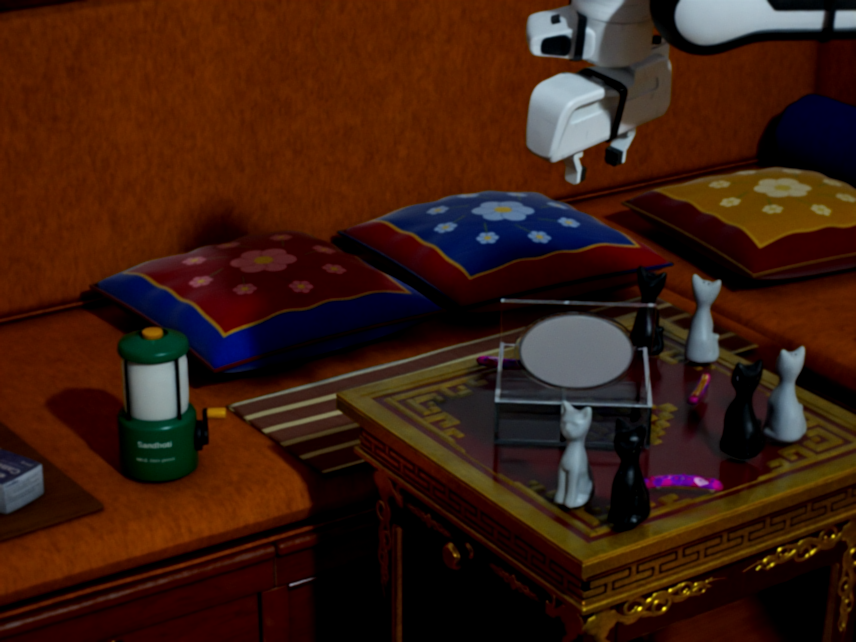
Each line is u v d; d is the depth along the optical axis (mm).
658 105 2031
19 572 2244
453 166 3298
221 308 2716
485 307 2886
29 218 2871
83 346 2839
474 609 2697
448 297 2886
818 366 2868
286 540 2445
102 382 2715
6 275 2881
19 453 2487
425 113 3226
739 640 2919
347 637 2579
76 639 2315
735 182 3255
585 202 3503
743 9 1783
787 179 3258
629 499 1975
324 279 2807
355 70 3118
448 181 3302
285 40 3024
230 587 2425
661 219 3236
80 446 2519
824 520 2164
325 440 2538
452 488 2125
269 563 2448
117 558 2309
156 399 2382
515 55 3294
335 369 2768
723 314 3043
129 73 2887
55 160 2864
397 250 3034
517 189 3397
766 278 3027
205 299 2745
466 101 3267
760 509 2063
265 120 3052
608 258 2990
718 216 3138
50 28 2790
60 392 2680
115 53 2863
